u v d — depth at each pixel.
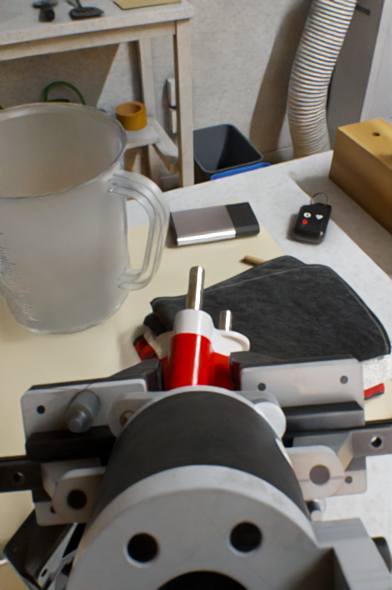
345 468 0.156
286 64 2.002
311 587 0.096
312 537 0.095
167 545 0.094
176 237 0.572
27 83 1.650
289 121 1.940
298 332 0.422
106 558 0.094
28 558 0.274
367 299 0.524
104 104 1.798
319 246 0.587
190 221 0.592
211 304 0.446
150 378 0.219
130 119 1.690
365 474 0.175
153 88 1.782
